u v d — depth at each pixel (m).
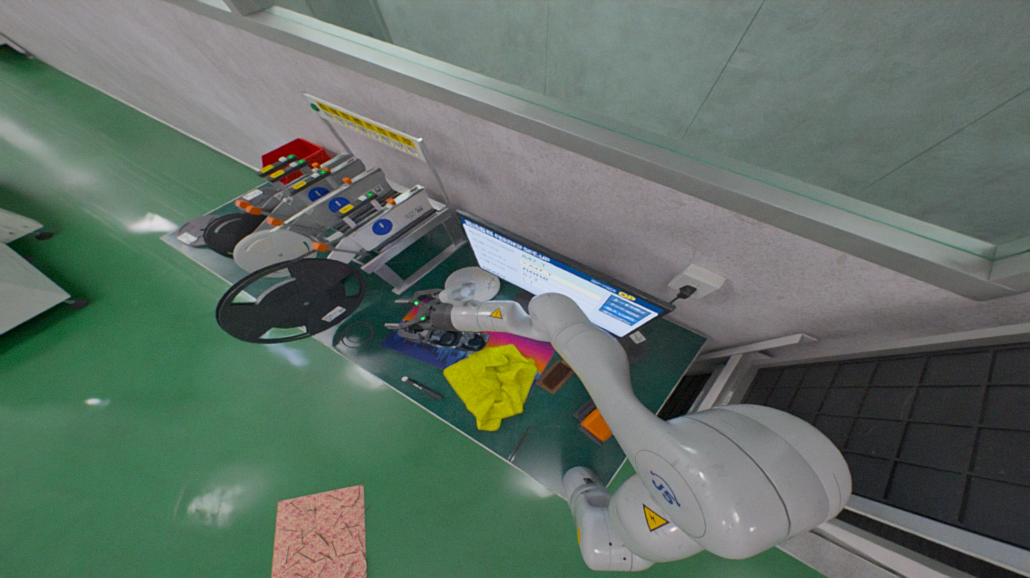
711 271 0.649
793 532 0.154
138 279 1.790
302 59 0.723
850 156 1.627
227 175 2.197
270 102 1.044
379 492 1.319
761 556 1.236
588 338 0.332
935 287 0.431
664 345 0.887
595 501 0.534
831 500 0.160
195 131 2.179
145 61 1.342
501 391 0.815
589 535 0.428
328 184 0.804
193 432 1.417
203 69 1.087
